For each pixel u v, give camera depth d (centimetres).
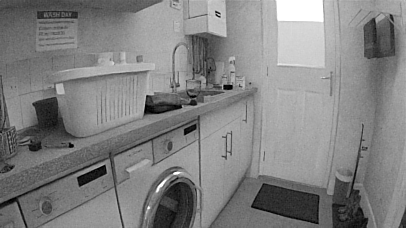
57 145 48.9
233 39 210.1
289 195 180.4
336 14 147.2
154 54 151.7
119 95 69.3
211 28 170.4
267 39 198.5
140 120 80.2
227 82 223.5
